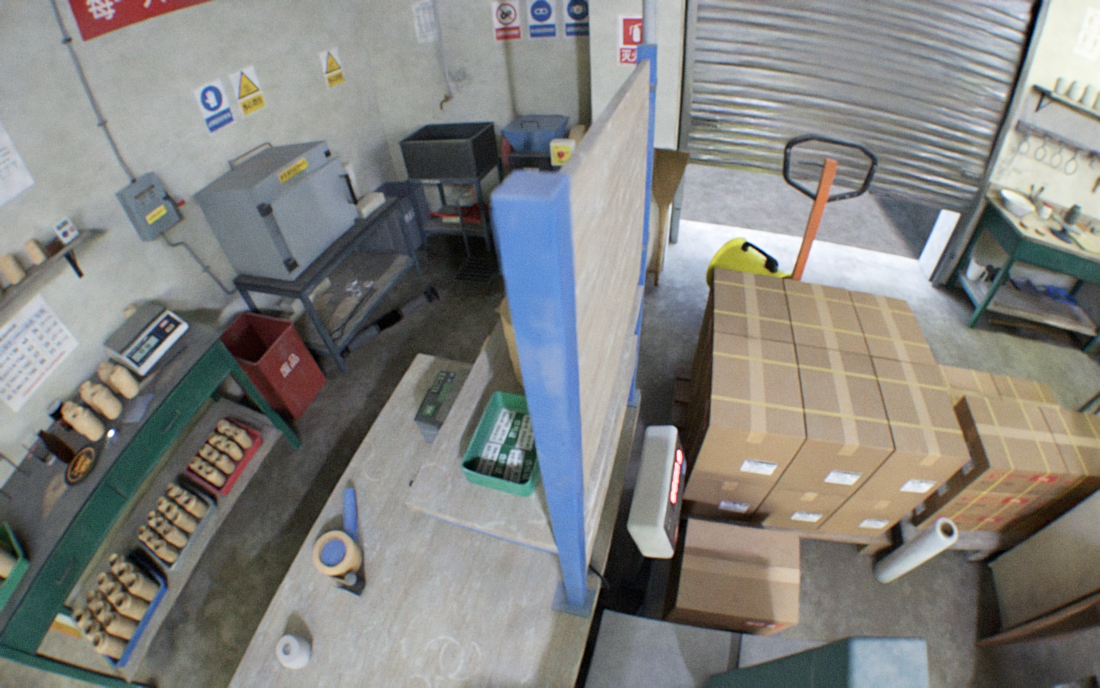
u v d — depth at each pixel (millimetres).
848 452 1040
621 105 364
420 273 2983
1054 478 908
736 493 1333
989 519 1156
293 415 2075
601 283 386
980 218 2140
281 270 1888
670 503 797
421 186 3154
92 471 952
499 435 617
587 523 518
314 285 2008
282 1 1866
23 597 617
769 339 1326
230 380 2134
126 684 896
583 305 319
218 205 1689
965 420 1156
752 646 681
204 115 1656
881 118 2017
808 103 2132
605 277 405
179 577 1265
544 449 323
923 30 1594
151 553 1279
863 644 270
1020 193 1912
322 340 2293
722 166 2567
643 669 677
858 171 2284
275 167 1727
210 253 1894
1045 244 1643
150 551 1285
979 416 1112
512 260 204
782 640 678
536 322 229
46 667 623
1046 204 1791
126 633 1000
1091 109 1255
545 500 544
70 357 1196
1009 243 1841
